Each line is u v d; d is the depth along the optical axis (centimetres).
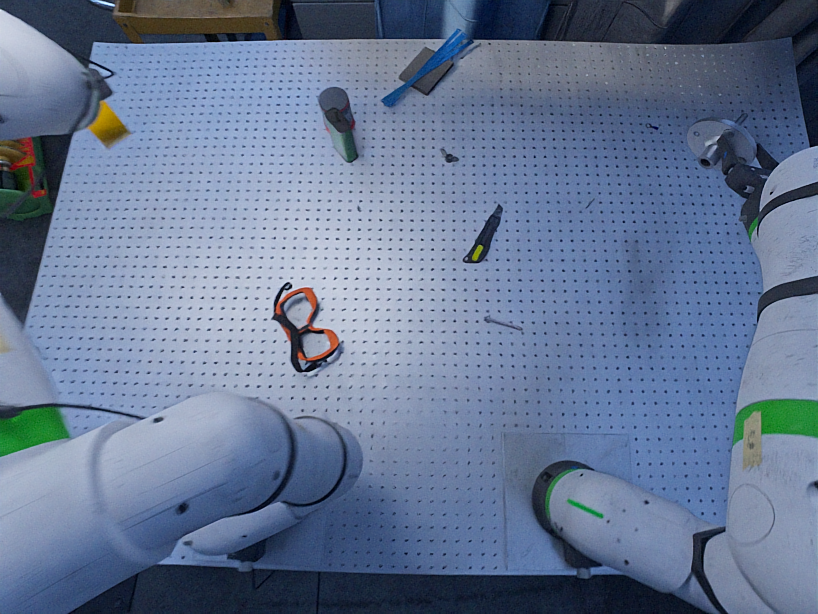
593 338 103.3
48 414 39.4
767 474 37.6
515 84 121.5
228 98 121.4
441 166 115.3
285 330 101.7
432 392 100.5
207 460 34.5
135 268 108.9
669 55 123.8
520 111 119.3
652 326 103.9
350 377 101.6
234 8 137.8
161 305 106.4
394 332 104.1
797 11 131.6
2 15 43.8
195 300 106.7
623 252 108.7
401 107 120.0
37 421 38.2
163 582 167.5
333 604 165.2
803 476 36.0
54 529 32.3
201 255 109.6
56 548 32.3
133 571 35.4
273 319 101.0
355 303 106.1
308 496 59.3
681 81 121.5
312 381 101.4
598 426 99.4
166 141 118.2
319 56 124.6
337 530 93.4
